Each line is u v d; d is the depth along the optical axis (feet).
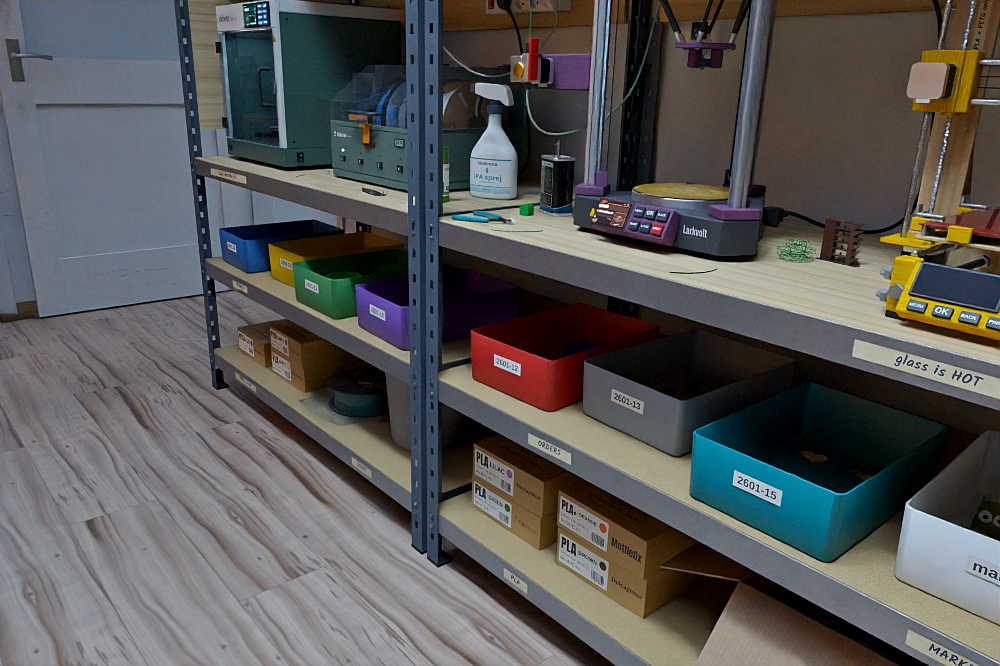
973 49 3.234
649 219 3.840
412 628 4.758
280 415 7.658
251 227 7.930
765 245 4.122
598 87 4.168
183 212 11.199
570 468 4.096
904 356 2.649
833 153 4.714
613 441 4.123
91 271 10.604
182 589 5.059
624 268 3.549
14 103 9.552
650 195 3.991
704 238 3.715
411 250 4.856
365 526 5.817
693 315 3.298
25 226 9.974
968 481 3.542
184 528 5.731
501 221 4.532
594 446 4.061
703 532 3.481
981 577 2.774
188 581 5.139
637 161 5.789
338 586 5.129
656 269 3.532
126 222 10.757
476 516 5.201
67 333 9.847
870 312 2.946
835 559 3.145
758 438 3.915
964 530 2.783
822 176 4.793
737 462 3.330
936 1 3.882
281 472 6.569
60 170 10.092
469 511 5.259
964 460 3.402
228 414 7.650
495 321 5.798
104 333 9.883
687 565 4.023
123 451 6.857
